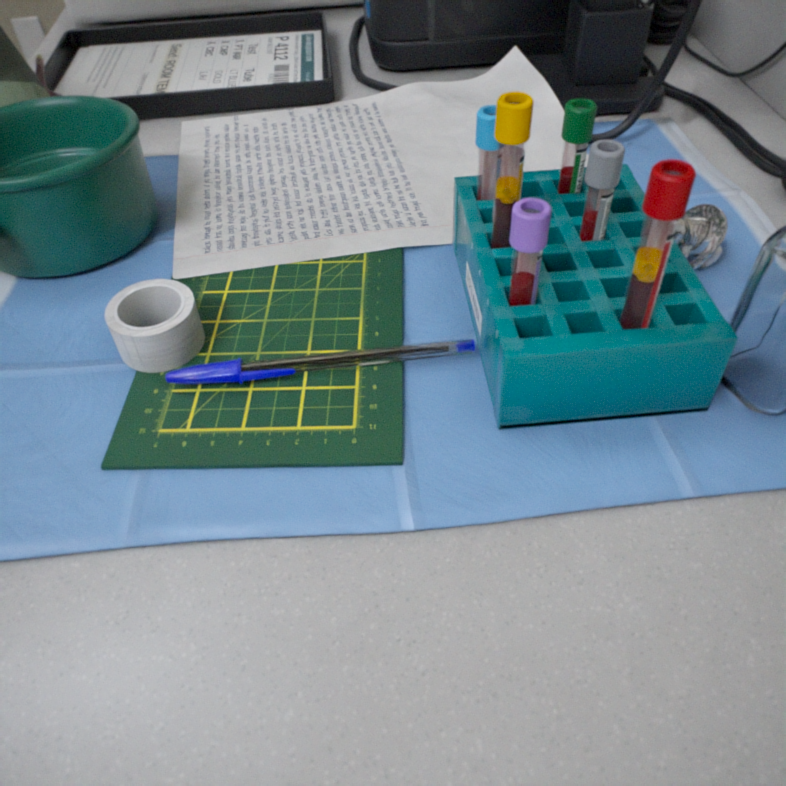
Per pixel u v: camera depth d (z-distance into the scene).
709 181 0.460
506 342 0.294
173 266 0.412
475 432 0.320
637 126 0.519
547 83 0.549
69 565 0.282
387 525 0.287
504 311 0.308
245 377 0.335
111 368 0.358
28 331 0.378
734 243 0.413
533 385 0.301
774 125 0.517
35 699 0.246
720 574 0.269
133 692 0.246
